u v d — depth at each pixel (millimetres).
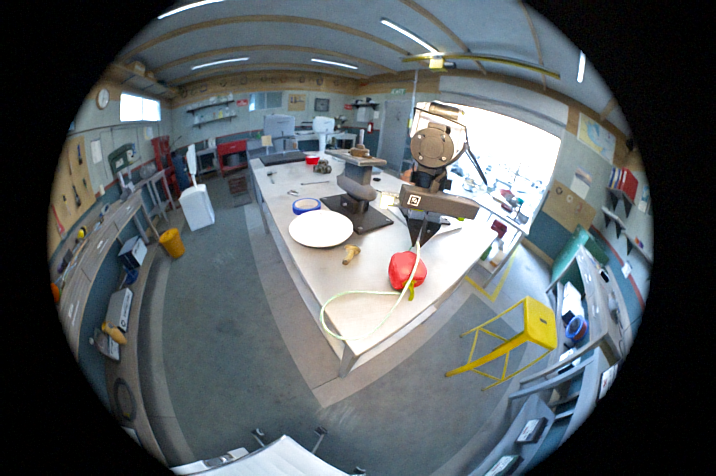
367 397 687
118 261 707
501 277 1498
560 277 1041
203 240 1618
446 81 2028
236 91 2644
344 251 434
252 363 767
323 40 1524
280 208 590
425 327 1084
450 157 175
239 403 523
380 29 1102
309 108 4037
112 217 412
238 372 691
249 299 1150
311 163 1120
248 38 989
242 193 2622
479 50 870
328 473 131
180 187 2534
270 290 1250
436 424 487
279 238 1395
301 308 1161
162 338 640
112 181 586
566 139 849
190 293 1053
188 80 1553
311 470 136
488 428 333
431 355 901
